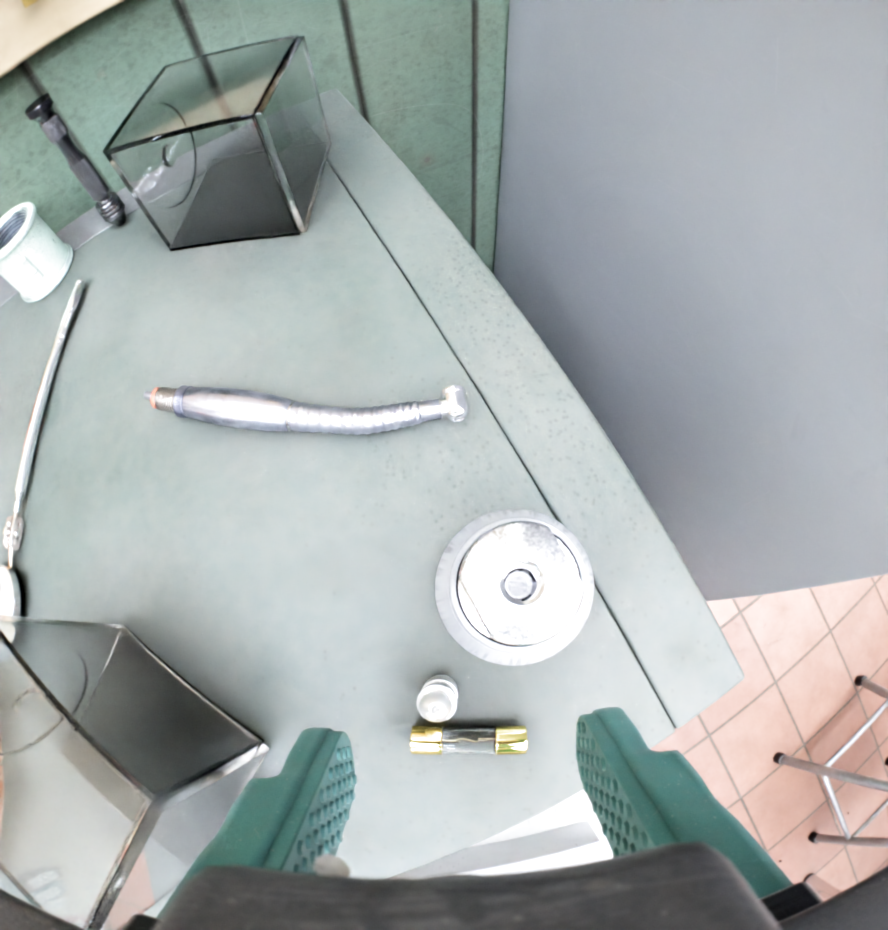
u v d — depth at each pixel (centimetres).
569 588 15.1
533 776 15.2
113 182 25.5
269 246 22.6
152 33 18.2
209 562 17.9
